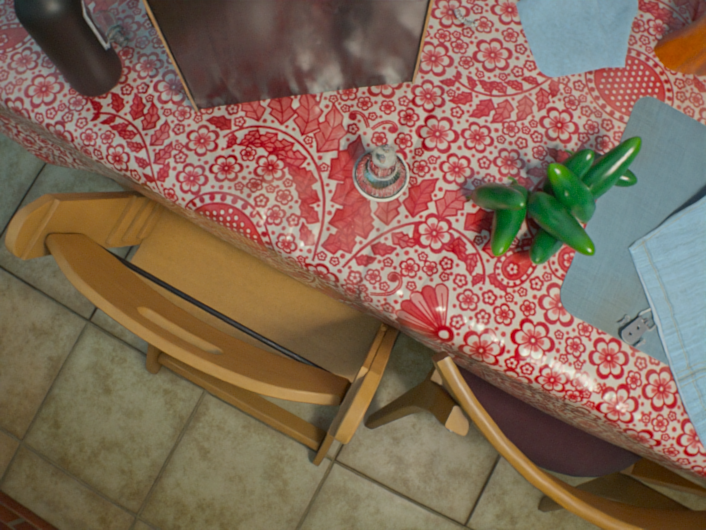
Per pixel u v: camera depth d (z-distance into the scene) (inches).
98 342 55.03
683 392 25.26
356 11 22.52
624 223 27.11
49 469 52.33
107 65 26.80
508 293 26.41
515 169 27.72
